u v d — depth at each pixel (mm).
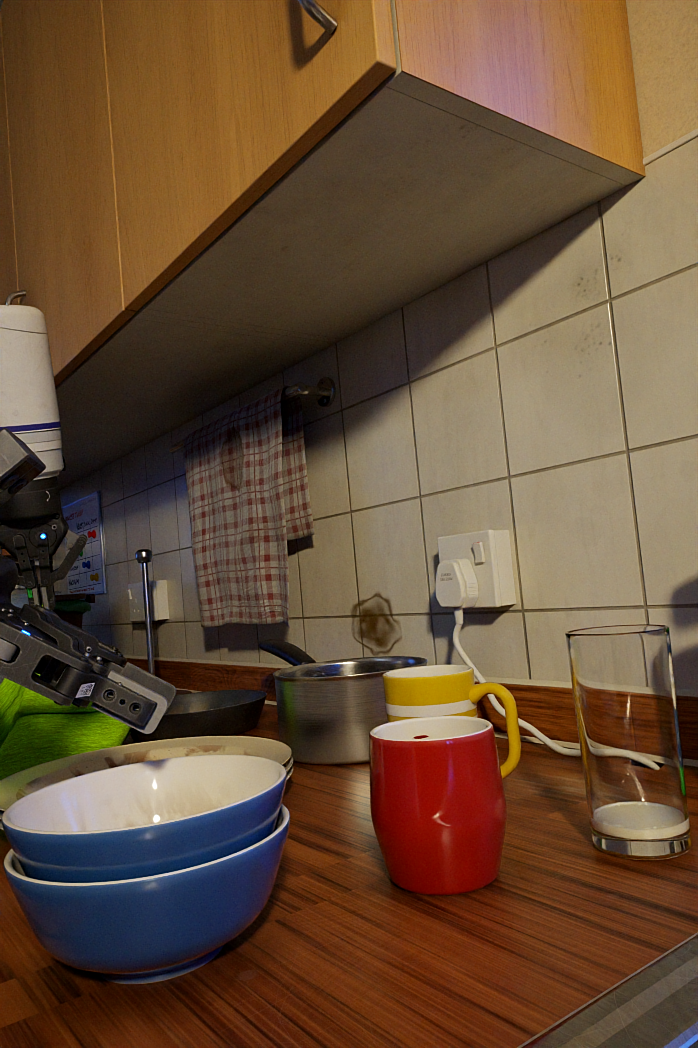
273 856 386
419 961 371
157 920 345
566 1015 317
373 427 1047
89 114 1002
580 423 775
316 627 1172
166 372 1184
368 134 606
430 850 439
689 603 687
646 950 364
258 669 1300
